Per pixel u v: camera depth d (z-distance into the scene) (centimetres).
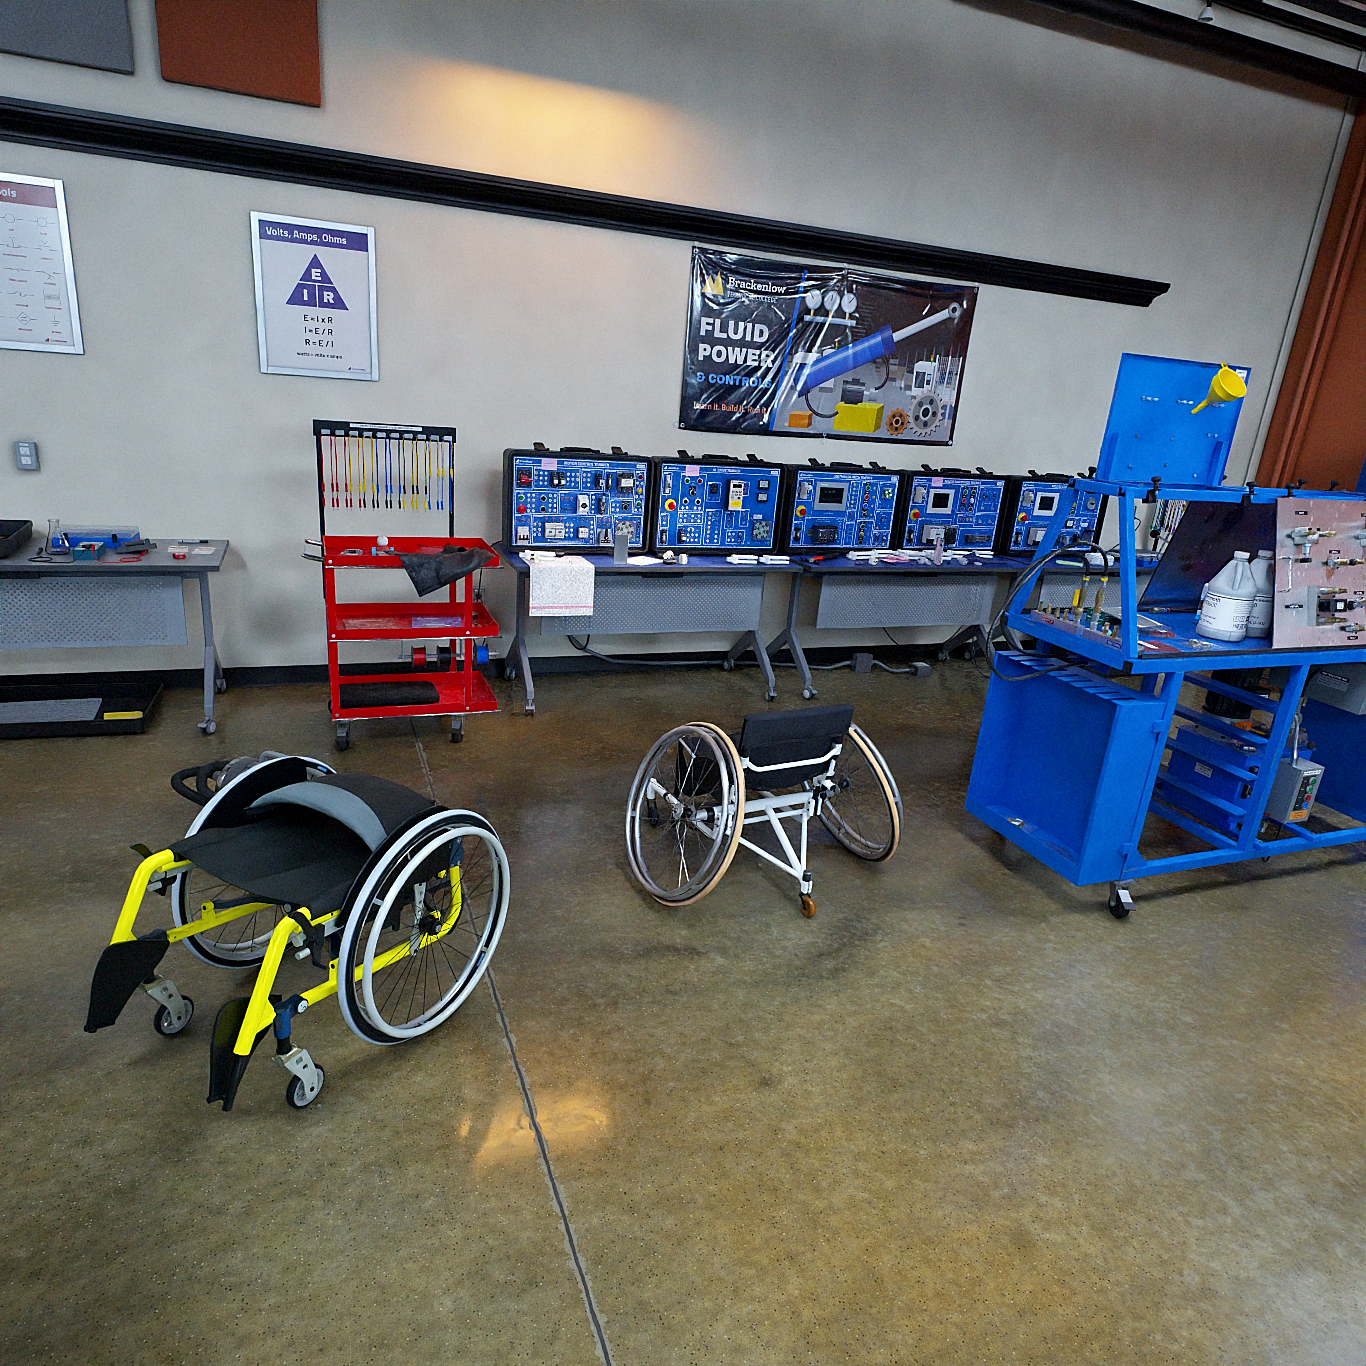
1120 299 573.0
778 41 451.8
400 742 408.0
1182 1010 266.5
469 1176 192.5
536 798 365.3
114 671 436.0
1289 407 643.4
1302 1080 241.7
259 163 389.5
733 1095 220.5
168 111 375.1
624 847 332.8
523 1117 208.9
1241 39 501.7
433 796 359.8
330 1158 194.1
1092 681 307.1
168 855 211.4
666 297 472.7
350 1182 188.8
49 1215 176.4
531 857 320.7
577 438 479.8
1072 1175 205.4
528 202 431.7
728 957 273.7
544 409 468.8
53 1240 171.7
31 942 254.6
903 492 526.3
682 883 312.1
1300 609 307.0
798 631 568.9
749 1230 185.5
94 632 381.8
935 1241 186.5
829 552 521.9
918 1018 253.6
